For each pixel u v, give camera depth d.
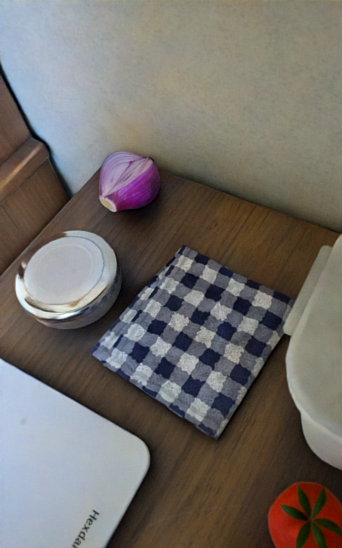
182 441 0.395
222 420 0.386
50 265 0.456
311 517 0.313
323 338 0.257
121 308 0.476
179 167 0.592
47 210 0.796
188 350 0.423
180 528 0.359
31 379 0.429
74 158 0.732
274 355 0.424
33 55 0.575
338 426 0.231
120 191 0.498
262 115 0.448
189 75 0.459
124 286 0.491
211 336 0.427
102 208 0.558
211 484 0.373
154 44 0.452
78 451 0.386
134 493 0.363
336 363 0.248
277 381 0.410
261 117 0.451
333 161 0.444
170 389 0.406
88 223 0.548
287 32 0.364
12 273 0.524
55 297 0.434
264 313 0.431
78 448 0.387
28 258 0.468
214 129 0.501
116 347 0.436
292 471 0.369
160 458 0.390
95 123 0.620
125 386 0.429
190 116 0.506
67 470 0.379
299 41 0.364
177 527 0.360
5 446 0.398
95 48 0.503
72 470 0.378
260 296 0.441
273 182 0.515
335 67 0.365
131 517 0.369
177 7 0.402
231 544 0.348
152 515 0.367
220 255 0.494
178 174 0.606
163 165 0.609
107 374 0.439
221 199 0.537
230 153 0.517
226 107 0.466
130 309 0.461
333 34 0.344
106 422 0.396
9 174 0.680
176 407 0.396
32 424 0.405
